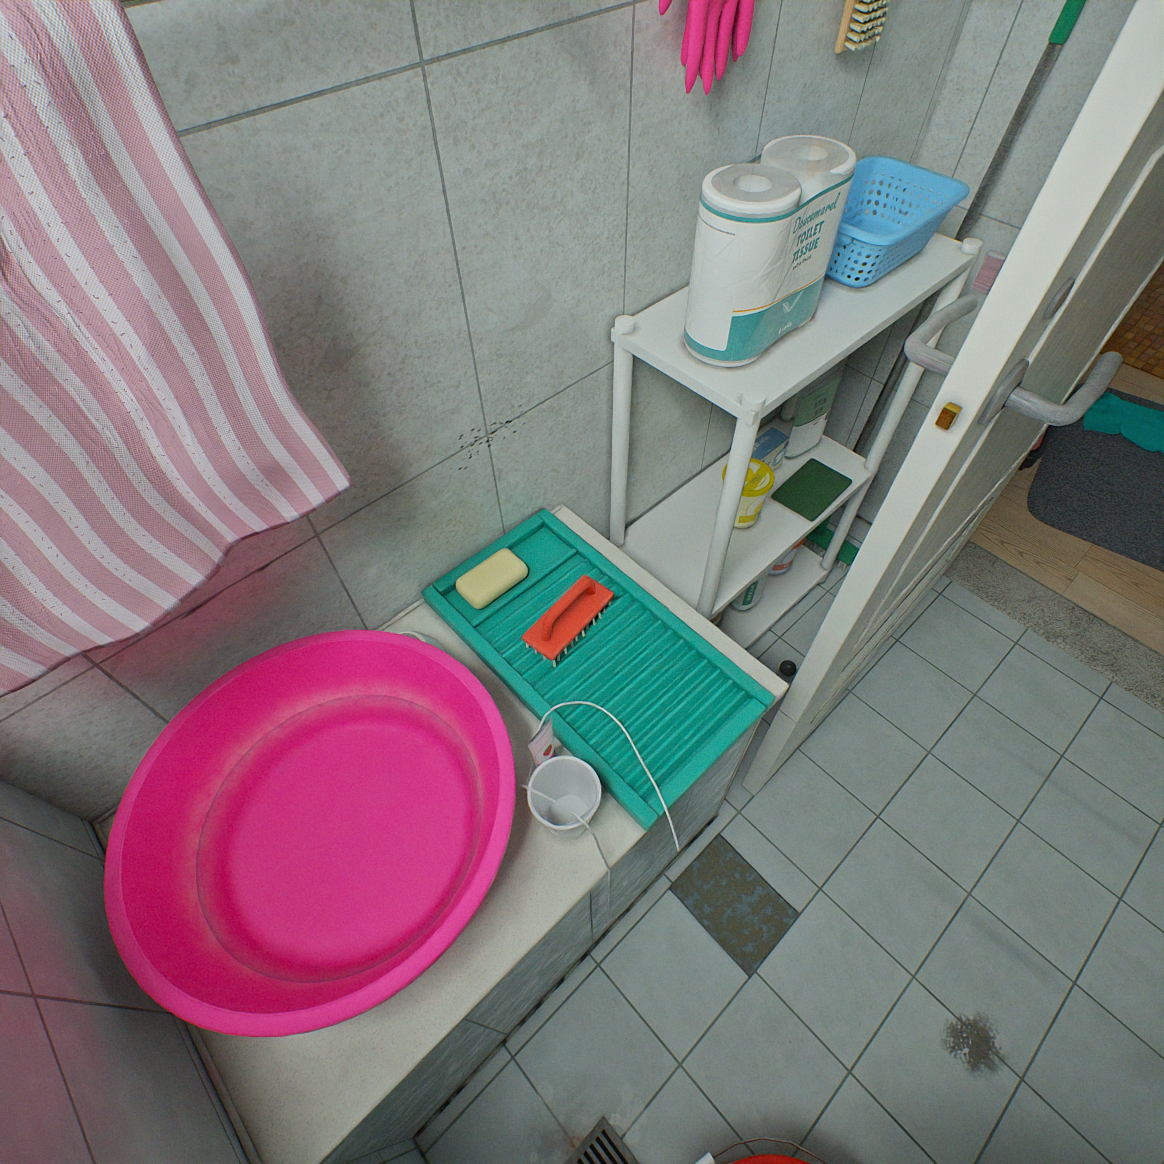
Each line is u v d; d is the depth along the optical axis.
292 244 0.561
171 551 0.480
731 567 1.237
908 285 0.964
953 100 1.147
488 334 0.770
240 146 0.495
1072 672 1.545
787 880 1.283
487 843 0.648
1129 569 1.721
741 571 1.231
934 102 1.161
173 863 0.684
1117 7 0.944
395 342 0.689
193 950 0.630
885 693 1.518
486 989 0.687
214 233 0.382
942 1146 1.048
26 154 0.304
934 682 1.533
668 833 1.037
